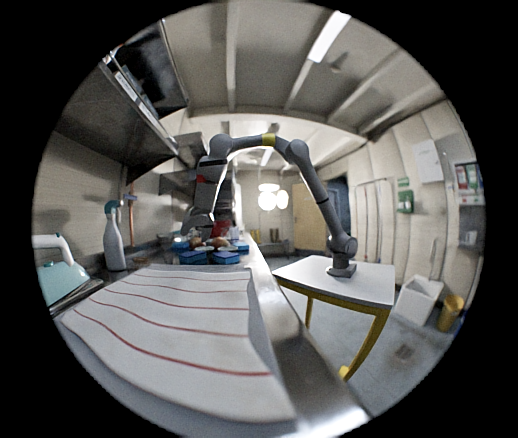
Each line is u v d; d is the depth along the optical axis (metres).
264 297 0.250
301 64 0.621
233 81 0.778
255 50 0.491
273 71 0.750
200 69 0.623
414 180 0.914
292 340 0.132
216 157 0.329
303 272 0.483
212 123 1.555
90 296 0.105
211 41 0.325
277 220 3.793
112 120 0.147
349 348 0.654
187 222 0.386
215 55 0.497
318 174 3.346
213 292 0.252
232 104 1.104
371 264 0.440
